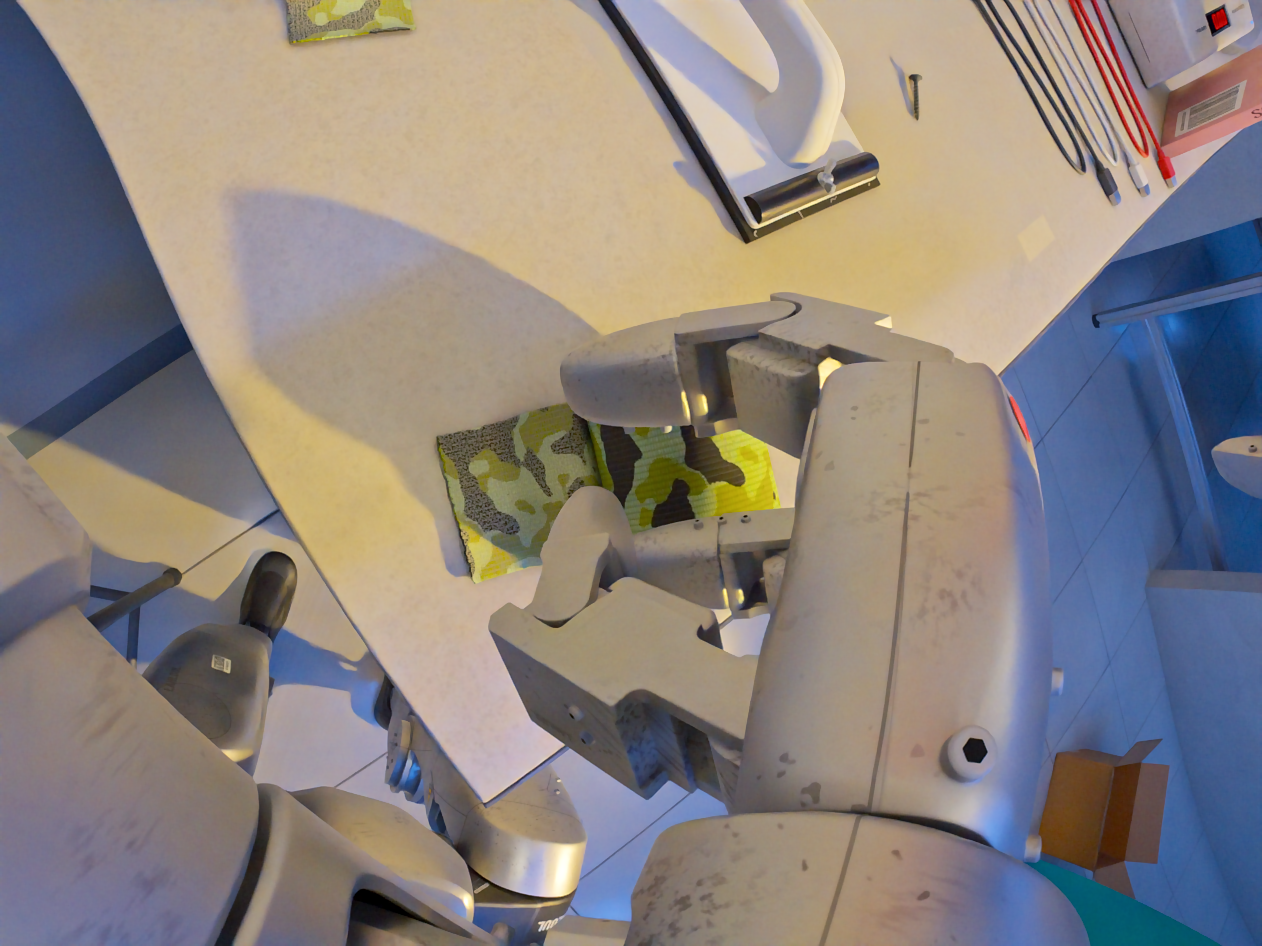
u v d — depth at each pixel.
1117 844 1.574
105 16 0.189
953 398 0.099
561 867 0.413
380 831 0.341
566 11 0.262
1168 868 2.009
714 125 0.278
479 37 0.246
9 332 0.525
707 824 0.067
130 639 0.758
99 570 0.868
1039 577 0.079
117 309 0.651
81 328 0.625
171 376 0.934
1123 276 2.046
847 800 0.068
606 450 0.221
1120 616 1.871
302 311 0.216
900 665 0.075
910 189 0.333
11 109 0.325
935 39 0.364
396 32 0.233
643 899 0.063
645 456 0.211
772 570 0.173
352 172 0.225
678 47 0.275
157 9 0.196
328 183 0.221
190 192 0.201
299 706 0.979
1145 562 1.962
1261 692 1.713
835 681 0.077
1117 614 1.862
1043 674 0.074
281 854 0.053
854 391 0.108
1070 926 0.054
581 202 0.259
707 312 0.163
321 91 0.221
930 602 0.077
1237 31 0.509
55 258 0.479
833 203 0.304
